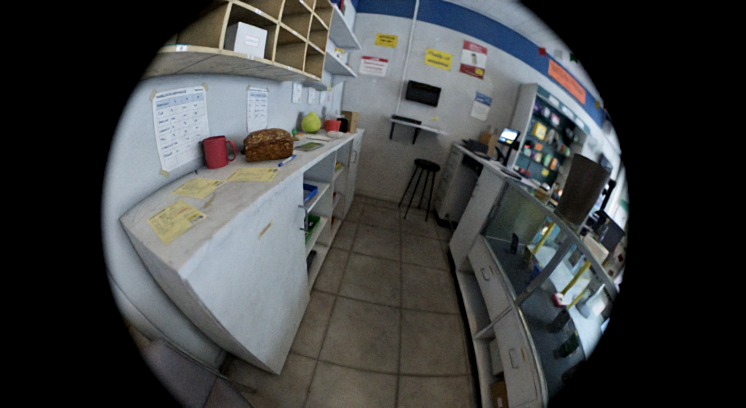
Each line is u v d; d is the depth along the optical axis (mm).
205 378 259
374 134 2038
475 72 1449
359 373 761
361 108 1896
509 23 925
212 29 175
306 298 931
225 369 591
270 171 497
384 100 1814
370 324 1023
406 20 1269
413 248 1709
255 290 414
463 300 1130
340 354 838
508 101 1521
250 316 393
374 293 1227
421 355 874
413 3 1126
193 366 236
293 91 902
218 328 310
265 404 517
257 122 710
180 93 290
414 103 1781
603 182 335
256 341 424
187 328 436
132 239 213
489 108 1629
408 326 1037
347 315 1054
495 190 1034
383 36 1414
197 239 230
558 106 1106
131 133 179
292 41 479
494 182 1055
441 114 1792
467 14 1067
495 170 1036
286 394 594
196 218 269
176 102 291
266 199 398
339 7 624
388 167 2228
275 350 565
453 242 1542
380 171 2270
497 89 1486
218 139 436
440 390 688
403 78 1643
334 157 1029
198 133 420
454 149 1878
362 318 1052
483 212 1147
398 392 685
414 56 1496
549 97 1100
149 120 225
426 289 1311
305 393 623
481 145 1509
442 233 2006
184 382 179
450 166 1874
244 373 615
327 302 1108
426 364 826
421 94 1657
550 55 968
